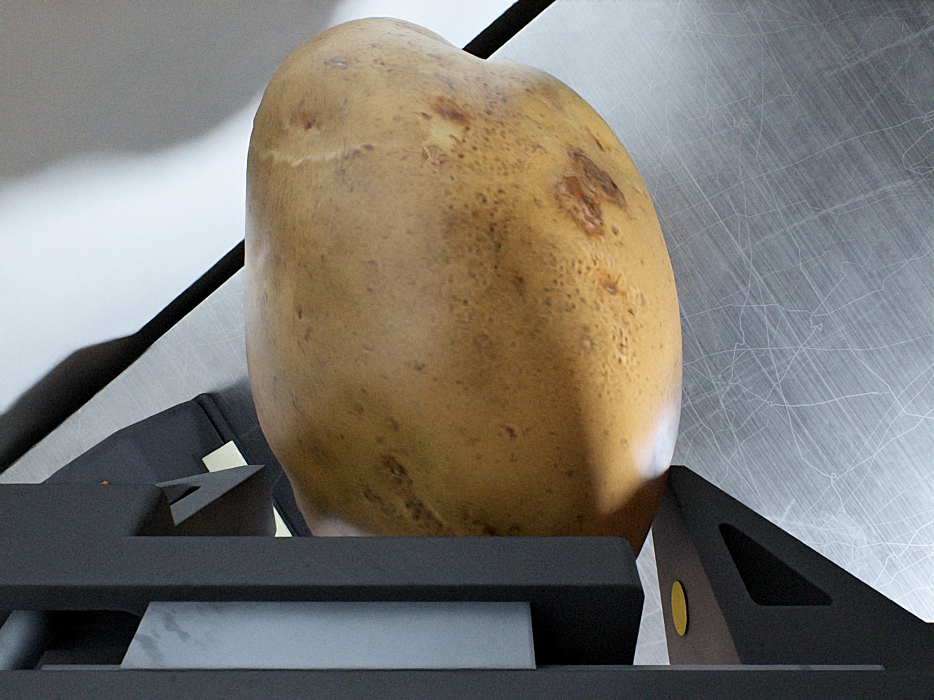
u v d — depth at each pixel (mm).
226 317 357
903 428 285
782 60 269
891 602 105
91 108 182
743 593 107
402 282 99
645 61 282
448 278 99
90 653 81
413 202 101
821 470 297
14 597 76
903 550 295
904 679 66
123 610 77
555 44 289
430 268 99
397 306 99
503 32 322
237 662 70
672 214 291
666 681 66
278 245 110
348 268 102
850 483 295
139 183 234
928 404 281
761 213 282
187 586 75
